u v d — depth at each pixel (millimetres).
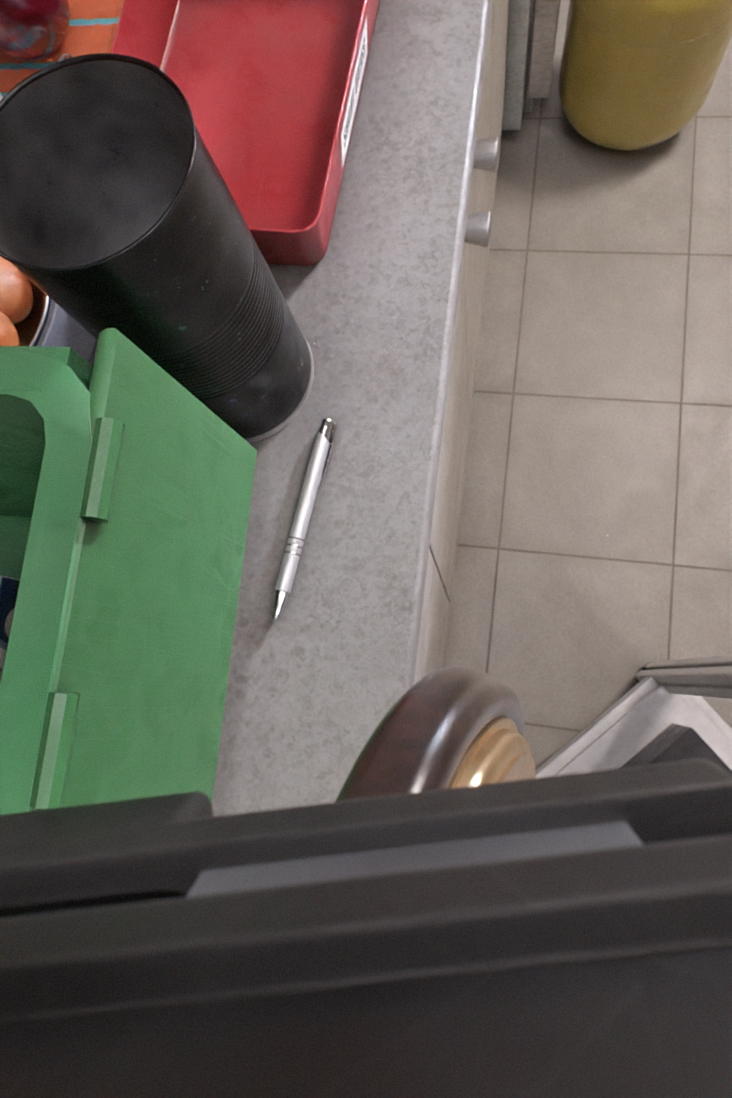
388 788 91
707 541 1267
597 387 1353
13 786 239
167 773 324
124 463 278
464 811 62
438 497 728
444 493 809
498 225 1452
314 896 50
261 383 393
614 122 1310
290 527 438
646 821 61
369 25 479
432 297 455
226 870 62
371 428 443
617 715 1102
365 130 487
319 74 499
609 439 1330
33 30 498
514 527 1323
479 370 1395
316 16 509
